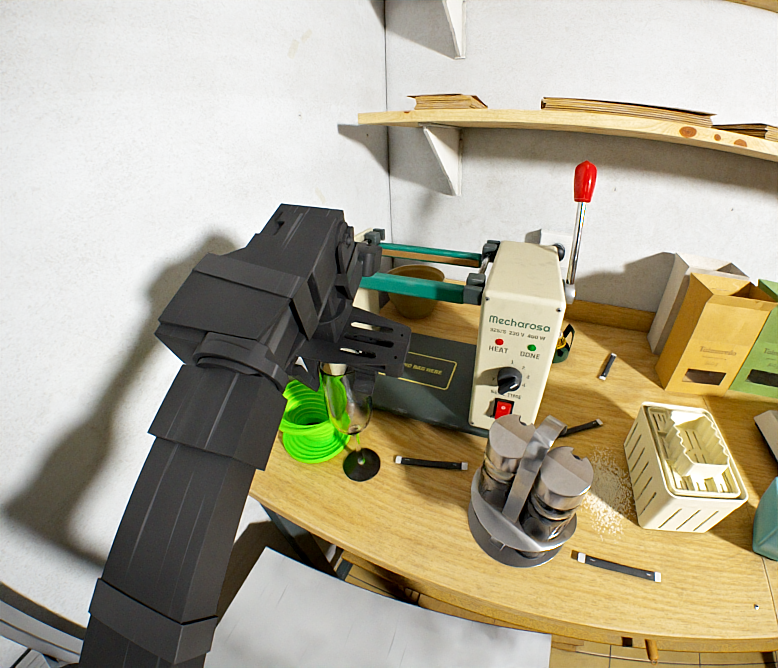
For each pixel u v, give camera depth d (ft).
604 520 1.159
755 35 1.334
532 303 1.171
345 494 1.314
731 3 1.311
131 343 0.990
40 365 0.678
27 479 0.597
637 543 1.041
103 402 0.888
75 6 0.546
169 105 0.968
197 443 0.326
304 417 1.649
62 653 0.420
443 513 1.244
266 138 1.458
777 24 1.229
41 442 0.662
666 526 1.041
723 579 0.811
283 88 1.477
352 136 2.148
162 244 1.069
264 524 1.794
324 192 1.980
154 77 0.880
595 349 2.288
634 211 2.164
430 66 2.238
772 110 1.487
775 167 1.622
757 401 1.646
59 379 0.738
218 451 0.324
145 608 0.202
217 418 0.353
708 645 1.539
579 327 2.567
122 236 0.914
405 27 2.159
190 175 1.127
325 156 1.919
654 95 1.787
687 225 2.048
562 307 1.141
